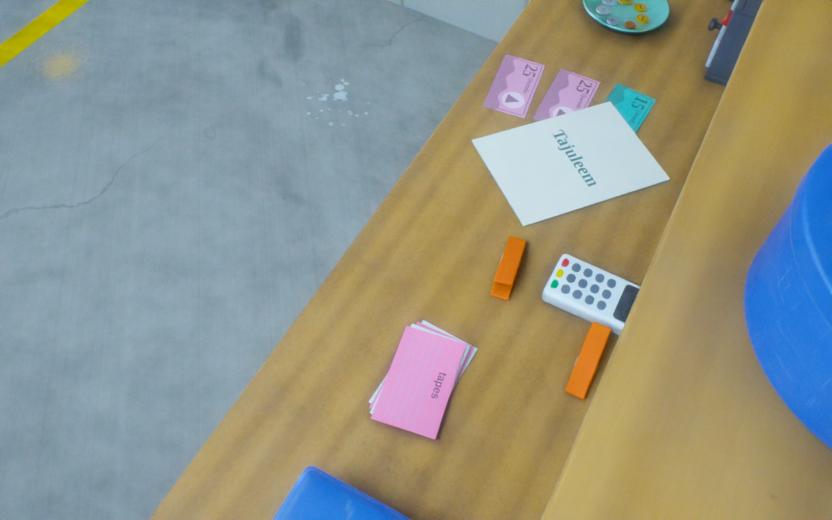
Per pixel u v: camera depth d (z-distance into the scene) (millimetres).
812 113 489
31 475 1716
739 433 358
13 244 2069
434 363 923
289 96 2460
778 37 532
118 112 2374
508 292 995
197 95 2438
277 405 890
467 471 858
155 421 1806
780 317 358
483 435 884
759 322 377
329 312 966
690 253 418
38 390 1833
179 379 1871
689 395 368
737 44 1195
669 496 339
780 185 451
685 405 365
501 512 834
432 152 1135
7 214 2125
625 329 388
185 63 2520
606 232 1068
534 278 1015
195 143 2320
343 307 972
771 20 543
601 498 337
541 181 1111
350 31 2664
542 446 881
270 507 822
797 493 343
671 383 371
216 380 1876
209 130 2354
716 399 368
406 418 880
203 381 1872
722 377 375
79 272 2031
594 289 982
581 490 338
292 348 934
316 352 933
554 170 1124
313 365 922
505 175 1113
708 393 370
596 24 1334
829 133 480
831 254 328
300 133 2370
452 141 1151
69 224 2119
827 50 527
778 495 342
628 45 1306
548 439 886
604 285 987
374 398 897
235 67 2523
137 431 1789
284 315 1993
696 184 448
